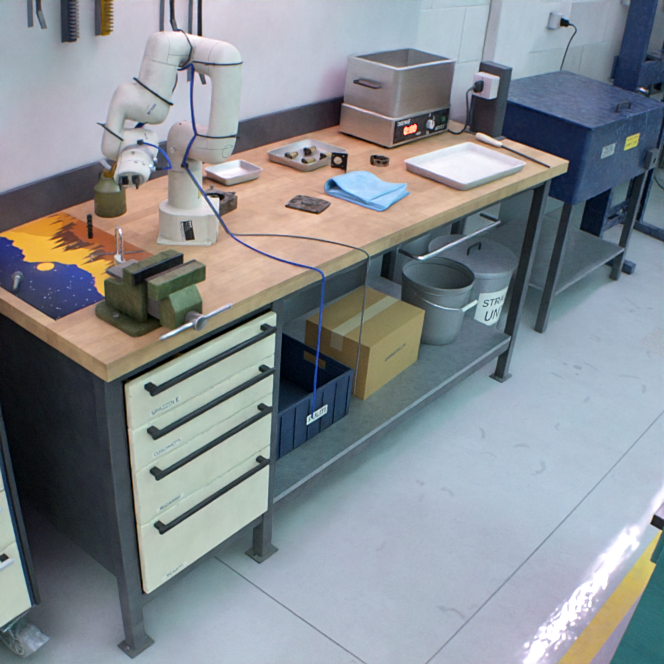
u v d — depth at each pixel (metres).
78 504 2.072
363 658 2.240
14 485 1.811
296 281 1.906
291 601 2.366
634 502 2.833
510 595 2.459
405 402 2.790
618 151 3.342
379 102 2.537
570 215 3.275
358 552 2.535
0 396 2.093
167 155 1.870
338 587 2.423
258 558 2.469
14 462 2.225
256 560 2.463
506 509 2.743
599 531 2.705
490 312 3.444
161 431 1.769
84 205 2.113
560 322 3.734
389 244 2.135
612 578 2.548
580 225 4.282
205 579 2.396
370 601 2.394
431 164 2.547
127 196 2.173
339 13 2.500
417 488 2.779
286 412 2.412
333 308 2.811
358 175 2.309
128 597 2.040
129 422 1.735
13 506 1.844
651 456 3.042
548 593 2.478
